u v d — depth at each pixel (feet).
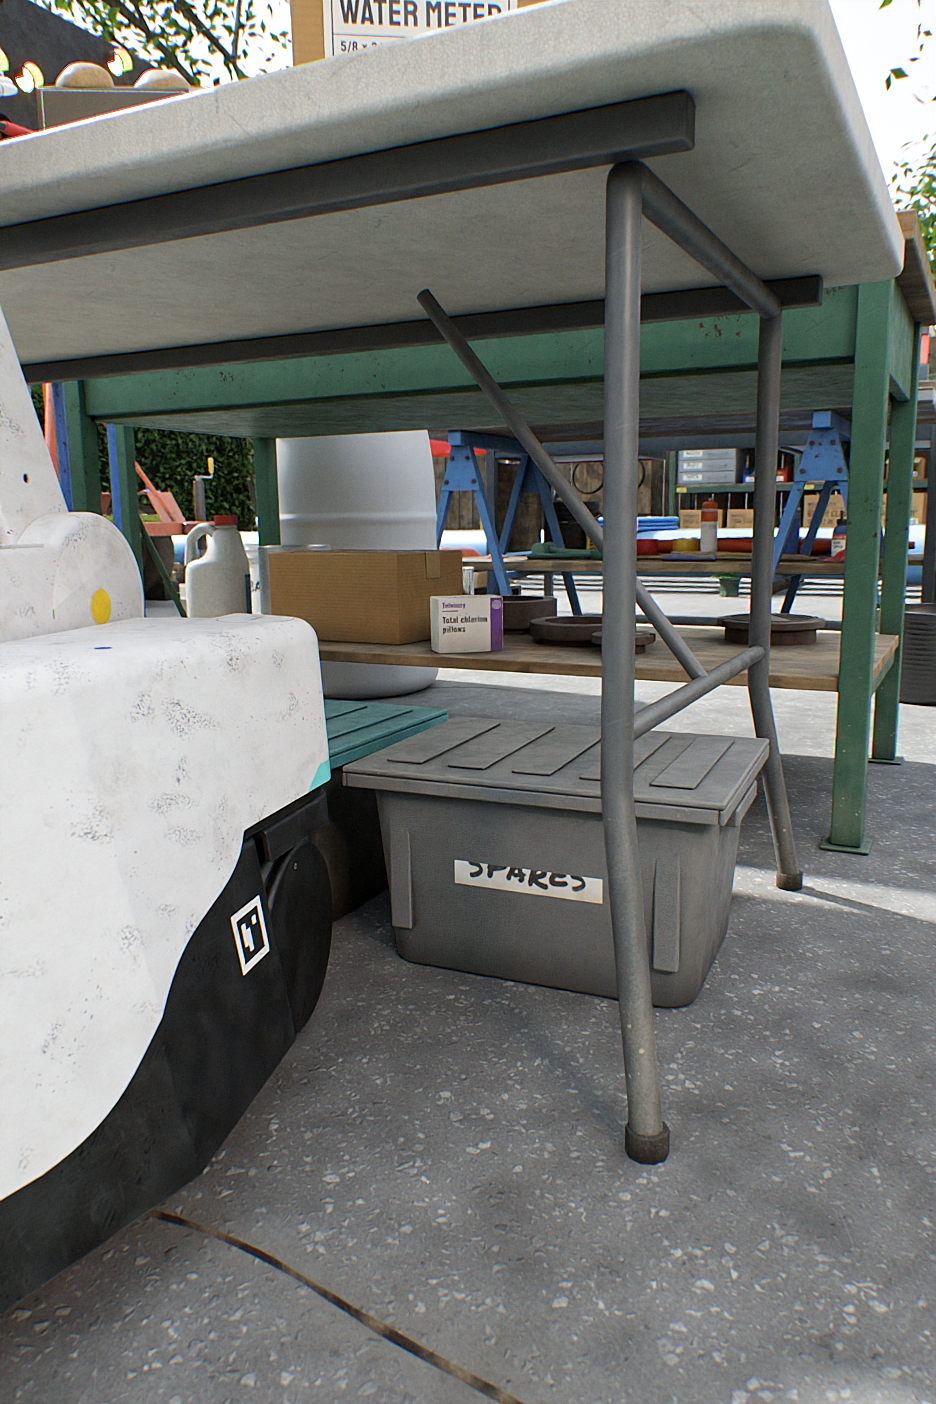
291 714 2.685
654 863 3.041
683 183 2.640
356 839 3.907
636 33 1.889
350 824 3.851
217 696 2.380
